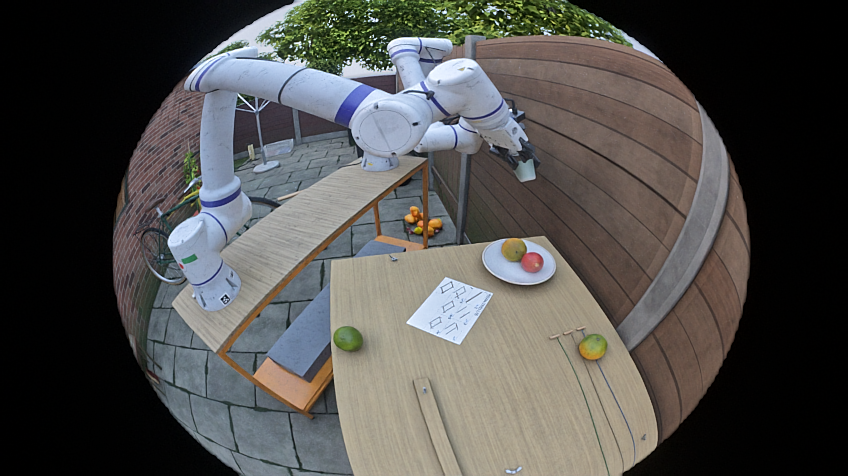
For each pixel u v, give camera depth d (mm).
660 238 525
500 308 776
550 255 894
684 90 200
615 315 727
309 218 1094
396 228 2509
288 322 1664
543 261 842
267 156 4502
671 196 457
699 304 379
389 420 510
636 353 609
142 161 1153
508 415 515
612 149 626
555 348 658
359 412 522
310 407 1099
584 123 702
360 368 620
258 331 1578
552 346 664
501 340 690
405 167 1500
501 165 1376
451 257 950
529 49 771
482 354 658
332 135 5037
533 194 1139
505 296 812
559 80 717
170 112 1358
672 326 475
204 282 632
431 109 440
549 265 869
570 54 577
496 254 929
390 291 827
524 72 894
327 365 1291
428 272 892
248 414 1055
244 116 4095
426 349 672
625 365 579
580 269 904
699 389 249
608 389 529
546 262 887
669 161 426
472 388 581
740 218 196
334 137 5080
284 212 1141
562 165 893
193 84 248
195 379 1124
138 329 1060
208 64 225
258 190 3287
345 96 348
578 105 691
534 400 541
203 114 439
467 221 2093
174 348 1268
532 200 1158
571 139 797
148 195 1528
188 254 554
